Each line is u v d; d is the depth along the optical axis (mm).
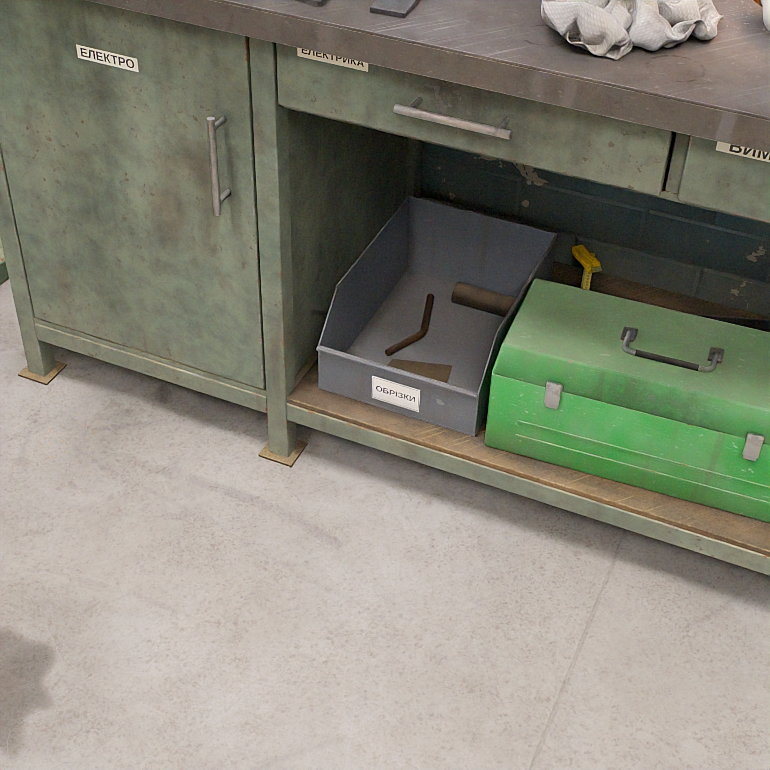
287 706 1898
